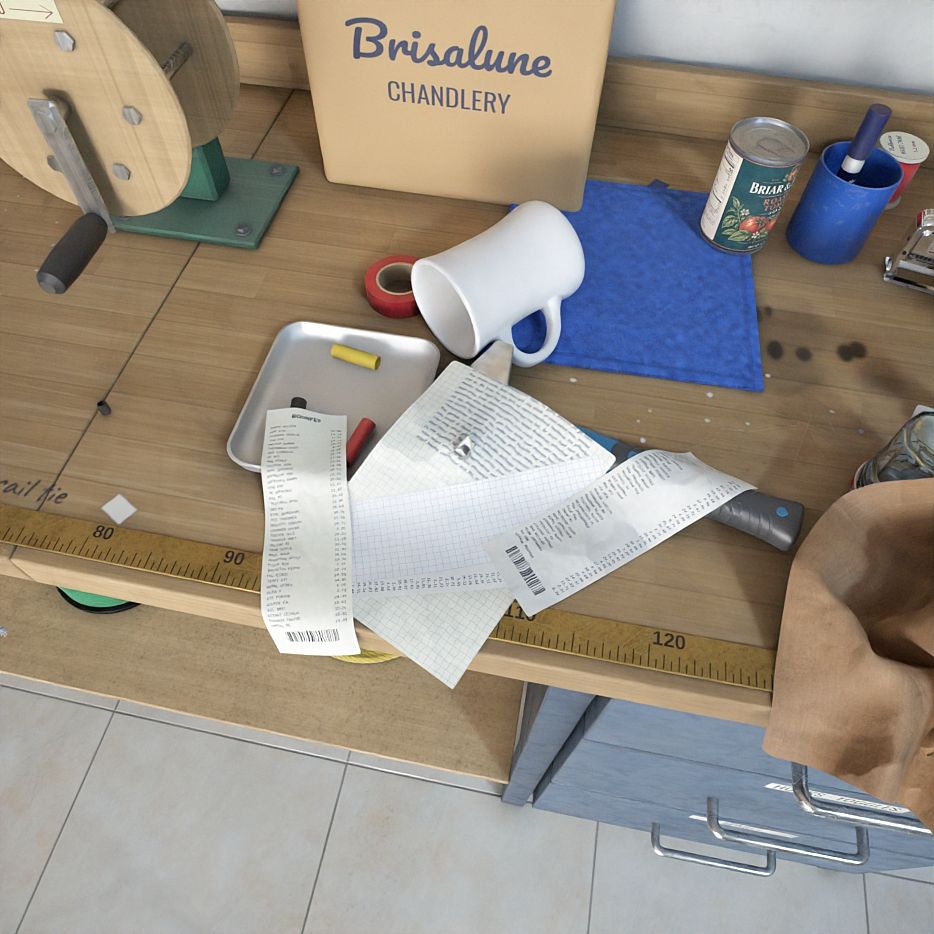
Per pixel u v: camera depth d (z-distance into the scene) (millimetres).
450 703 1083
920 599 474
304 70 801
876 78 719
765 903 1125
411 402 563
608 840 1174
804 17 686
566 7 544
